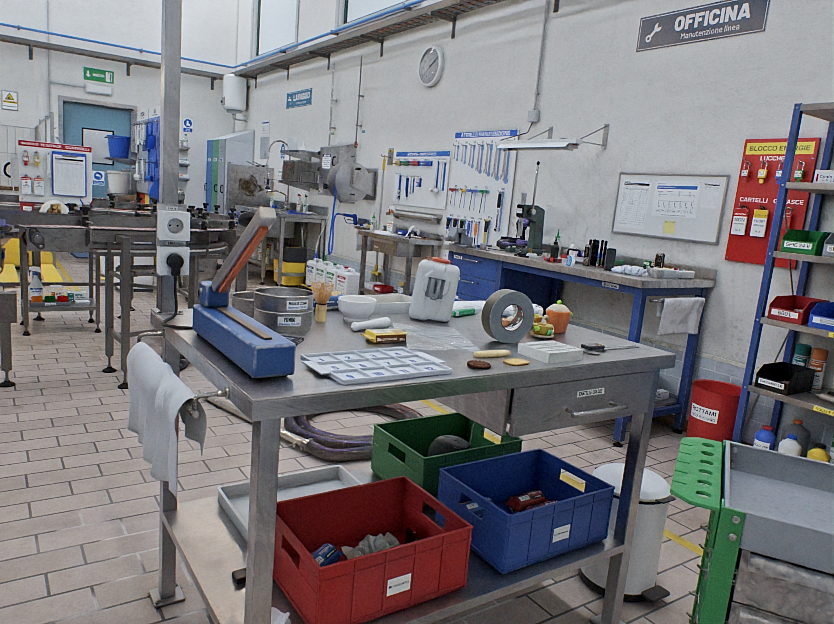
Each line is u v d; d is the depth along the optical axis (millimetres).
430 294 1864
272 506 1173
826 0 3045
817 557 946
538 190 4657
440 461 1940
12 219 3168
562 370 1505
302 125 8017
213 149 9662
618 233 4082
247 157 9421
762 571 962
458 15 5365
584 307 4332
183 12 9415
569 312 1875
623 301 4066
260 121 9207
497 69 4984
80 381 3682
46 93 8678
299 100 8063
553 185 4533
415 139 5950
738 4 3394
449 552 1501
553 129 4517
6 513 2236
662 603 2048
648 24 3851
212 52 9747
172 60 1588
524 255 3983
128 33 9076
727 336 3502
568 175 4415
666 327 3259
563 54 4419
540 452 2051
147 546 2112
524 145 4178
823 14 3058
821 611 957
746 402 3051
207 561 1583
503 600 1991
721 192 3493
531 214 4229
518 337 1707
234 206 8437
